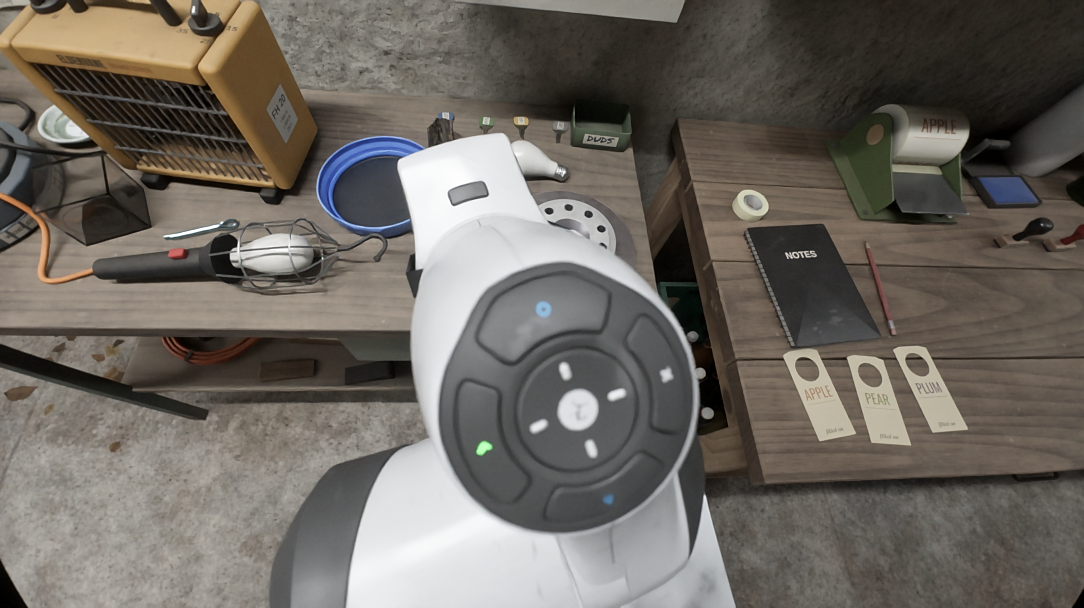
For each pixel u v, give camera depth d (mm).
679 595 634
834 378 614
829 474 550
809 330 632
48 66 463
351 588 145
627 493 111
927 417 601
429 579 147
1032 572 1317
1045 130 822
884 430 585
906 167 770
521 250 120
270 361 1060
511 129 767
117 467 1170
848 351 637
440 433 106
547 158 695
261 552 1120
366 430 1287
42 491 1124
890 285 704
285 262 535
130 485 1155
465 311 109
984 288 724
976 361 655
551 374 106
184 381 1015
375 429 1292
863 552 1290
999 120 889
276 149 575
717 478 1341
